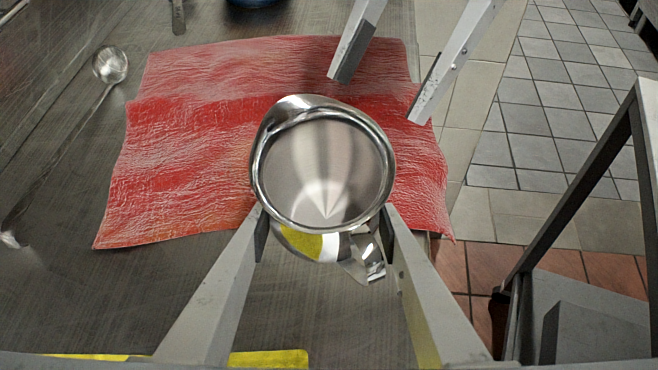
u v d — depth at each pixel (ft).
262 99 1.627
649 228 1.703
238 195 1.417
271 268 1.252
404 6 2.249
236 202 1.397
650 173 1.816
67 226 1.347
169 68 1.877
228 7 2.253
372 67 1.871
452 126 3.505
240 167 1.498
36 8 1.576
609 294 3.535
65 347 1.092
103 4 2.019
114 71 1.850
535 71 6.831
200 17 2.189
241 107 1.622
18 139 1.571
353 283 1.219
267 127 0.651
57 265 1.254
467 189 5.234
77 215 1.375
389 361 1.076
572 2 8.488
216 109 1.605
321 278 1.230
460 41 0.572
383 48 1.963
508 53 2.921
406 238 0.529
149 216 1.361
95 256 1.276
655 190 1.729
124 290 1.204
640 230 4.809
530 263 3.603
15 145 1.558
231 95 1.744
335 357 1.085
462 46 0.571
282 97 1.631
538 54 7.166
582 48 7.329
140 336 1.117
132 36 2.085
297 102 0.667
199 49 1.977
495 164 5.496
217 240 1.314
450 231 1.366
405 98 1.624
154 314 1.158
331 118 0.677
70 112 1.714
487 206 5.063
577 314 3.090
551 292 3.566
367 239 0.573
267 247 1.298
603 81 6.697
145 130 1.611
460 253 4.657
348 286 1.213
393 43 1.984
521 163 5.507
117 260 1.267
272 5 2.259
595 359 2.865
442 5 2.725
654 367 0.228
